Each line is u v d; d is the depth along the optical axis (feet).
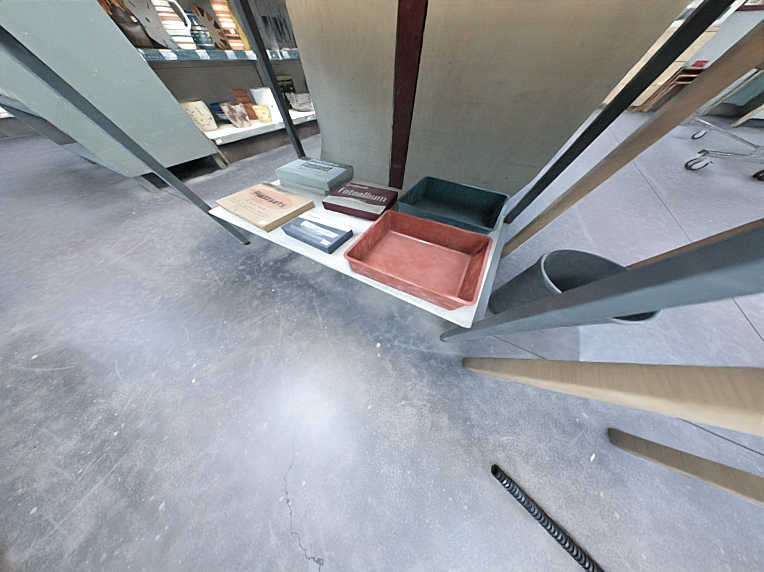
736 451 1.286
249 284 2.157
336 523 1.072
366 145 2.282
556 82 1.234
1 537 1.030
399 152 2.156
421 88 1.586
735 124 7.269
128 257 2.414
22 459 1.225
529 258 2.479
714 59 7.726
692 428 1.363
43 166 4.214
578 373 0.688
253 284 2.158
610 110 1.072
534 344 1.745
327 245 1.502
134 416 1.374
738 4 6.392
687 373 0.453
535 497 1.143
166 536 1.038
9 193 3.429
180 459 1.233
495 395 1.482
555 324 0.660
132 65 2.621
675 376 0.468
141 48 3.136
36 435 1.301
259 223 1.707
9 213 3.020
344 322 1.867
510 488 1.118
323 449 1.271
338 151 2.560
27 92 2.159
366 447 1.279
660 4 0.902
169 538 1.034
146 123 2.964
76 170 4.096
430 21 1.269
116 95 2.631
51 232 2.723
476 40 1.245
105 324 1.828
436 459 1.245
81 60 2.320
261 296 2.054
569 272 1.597
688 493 1.160
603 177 1.341
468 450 1.275
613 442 1.288
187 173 4.057
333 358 1.647
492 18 1.148
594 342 1.763
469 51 1.298
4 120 5.379
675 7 0.892
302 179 2.159
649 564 0.996
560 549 1.024
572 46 1.101
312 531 1.054
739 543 1.043
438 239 1.577
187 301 2.003
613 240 2.739
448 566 0.986
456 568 0.983
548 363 0.828
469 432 1.336
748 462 1.252
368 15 1.380
